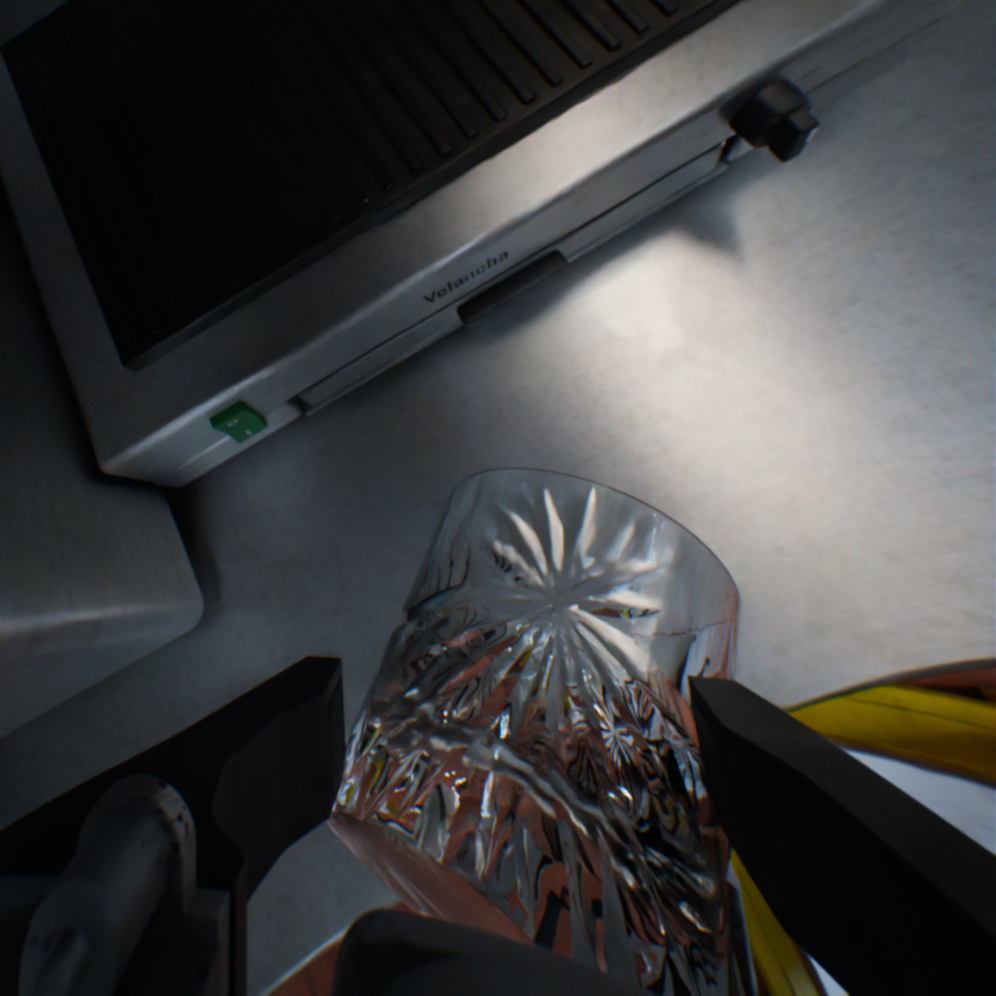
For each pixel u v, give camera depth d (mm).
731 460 344
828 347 348
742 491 339
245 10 380
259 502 409
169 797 101
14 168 417
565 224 339
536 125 323
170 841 99
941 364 334
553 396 379
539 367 386
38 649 254
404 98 332
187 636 397
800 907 132
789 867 132
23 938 101
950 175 359
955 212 353
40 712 374
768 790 132
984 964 111
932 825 122
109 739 392
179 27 395
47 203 400
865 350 343
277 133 351
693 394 359
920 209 357
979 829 598
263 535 402
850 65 334
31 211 402
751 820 136
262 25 377
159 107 380
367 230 333
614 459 360
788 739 135
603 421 368
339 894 337
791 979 841
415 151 324
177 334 333
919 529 318
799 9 305
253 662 382
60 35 418
